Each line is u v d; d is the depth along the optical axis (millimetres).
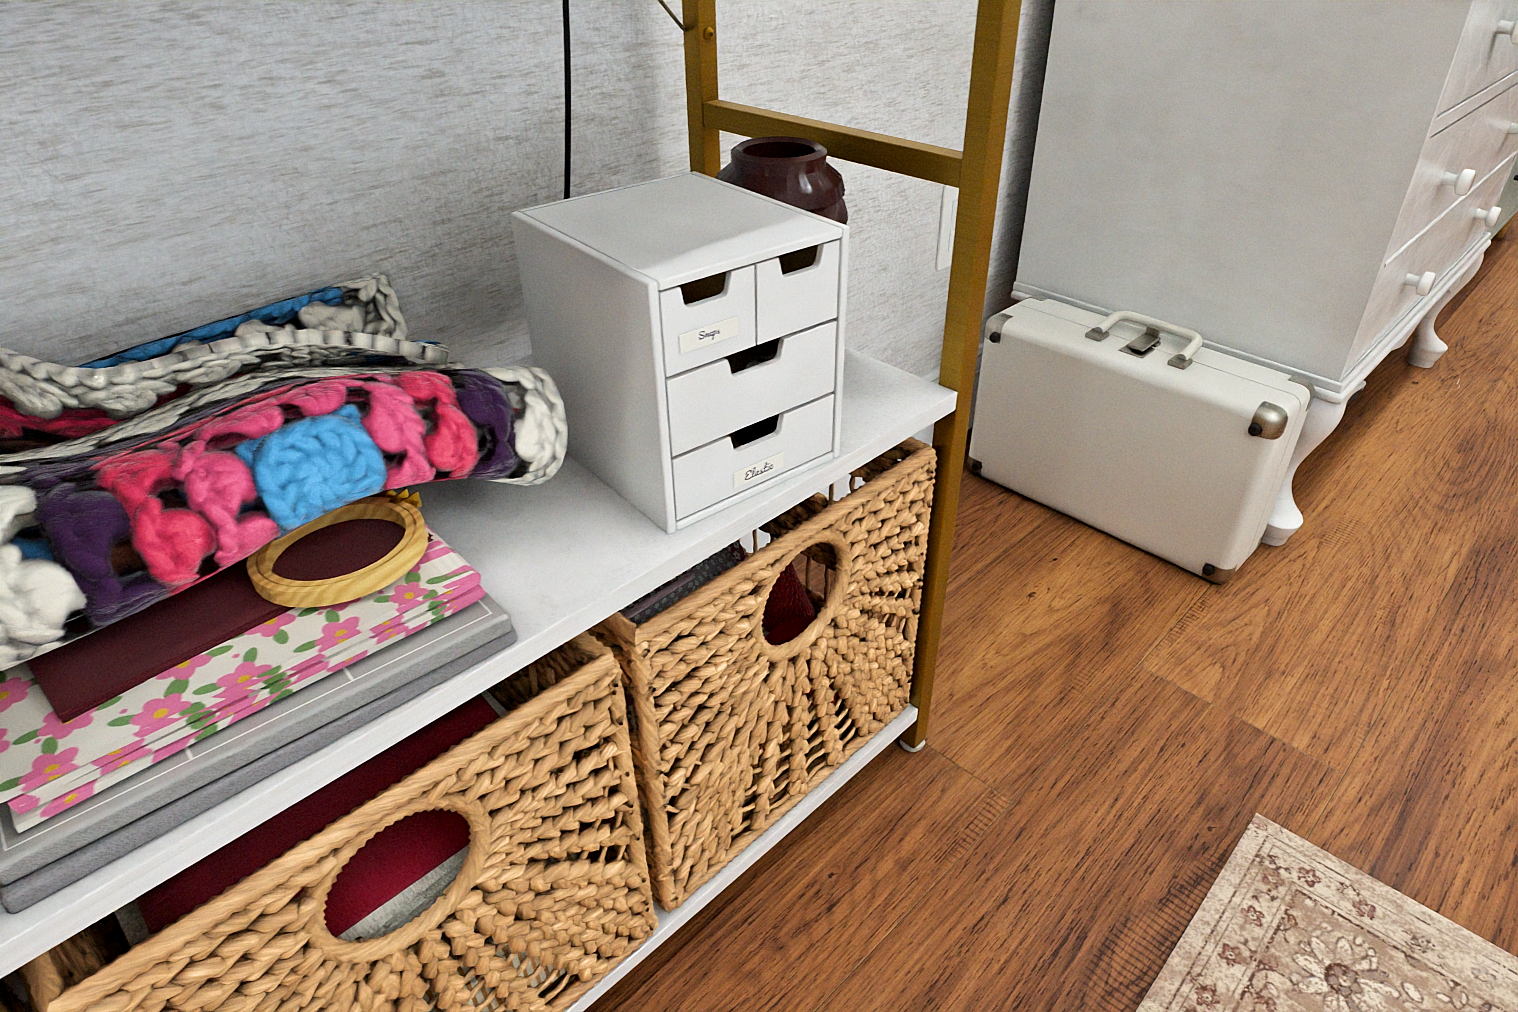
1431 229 1151
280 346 529
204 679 403
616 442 572
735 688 667
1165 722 977
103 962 535
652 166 852
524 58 721
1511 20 1025
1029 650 1068
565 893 605
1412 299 1250
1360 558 1202
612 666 548
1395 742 949
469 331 786
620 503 591
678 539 560
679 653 598
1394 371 1644
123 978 390
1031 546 1228
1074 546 1227
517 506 589
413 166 694
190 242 606
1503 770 916
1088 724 976
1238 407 1043
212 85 578
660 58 811
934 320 1303
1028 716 986
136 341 606
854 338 1184
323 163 647
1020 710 993
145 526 395
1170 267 1172
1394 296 1141
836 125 705
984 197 628
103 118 544
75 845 367
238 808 401
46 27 507
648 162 847
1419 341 1640
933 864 841
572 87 761
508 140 740
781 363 560
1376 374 1634
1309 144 1002
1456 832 858
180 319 621
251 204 624
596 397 570
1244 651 1063
